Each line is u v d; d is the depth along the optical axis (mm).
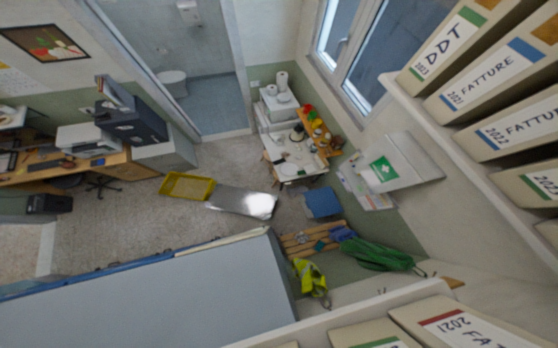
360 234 1894
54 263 2180
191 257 733
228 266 695
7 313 630
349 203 1875
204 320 575
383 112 1024
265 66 1858
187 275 681
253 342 285
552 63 290
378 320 293
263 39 1583
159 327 570
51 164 1949
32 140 1857
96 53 1376
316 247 1872
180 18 2573
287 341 284
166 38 2774
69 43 1271
